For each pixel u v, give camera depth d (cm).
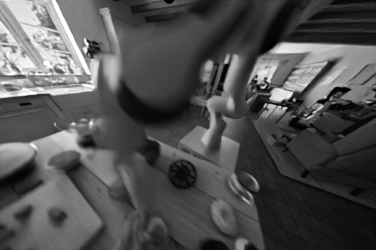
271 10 19.9
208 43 9.2
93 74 13.6
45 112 124.0
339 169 118.0
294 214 103.0
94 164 42.1
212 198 35.2
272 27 20.4
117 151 15.2
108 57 13.3
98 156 45.9
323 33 227.9
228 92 43.4
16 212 23.6
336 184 140.3
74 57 173.4
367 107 229.6
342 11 157.6
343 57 334.7
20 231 22.5
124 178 19.0
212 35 9.3
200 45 8.9
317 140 137.0
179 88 7.9
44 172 36.9
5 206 27.3
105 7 178.1
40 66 143.9
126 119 15.3
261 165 158.9
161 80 7.1
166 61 7.1
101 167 41.3
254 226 29.5
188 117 297.7
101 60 13.2
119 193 31.4
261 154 182.6
